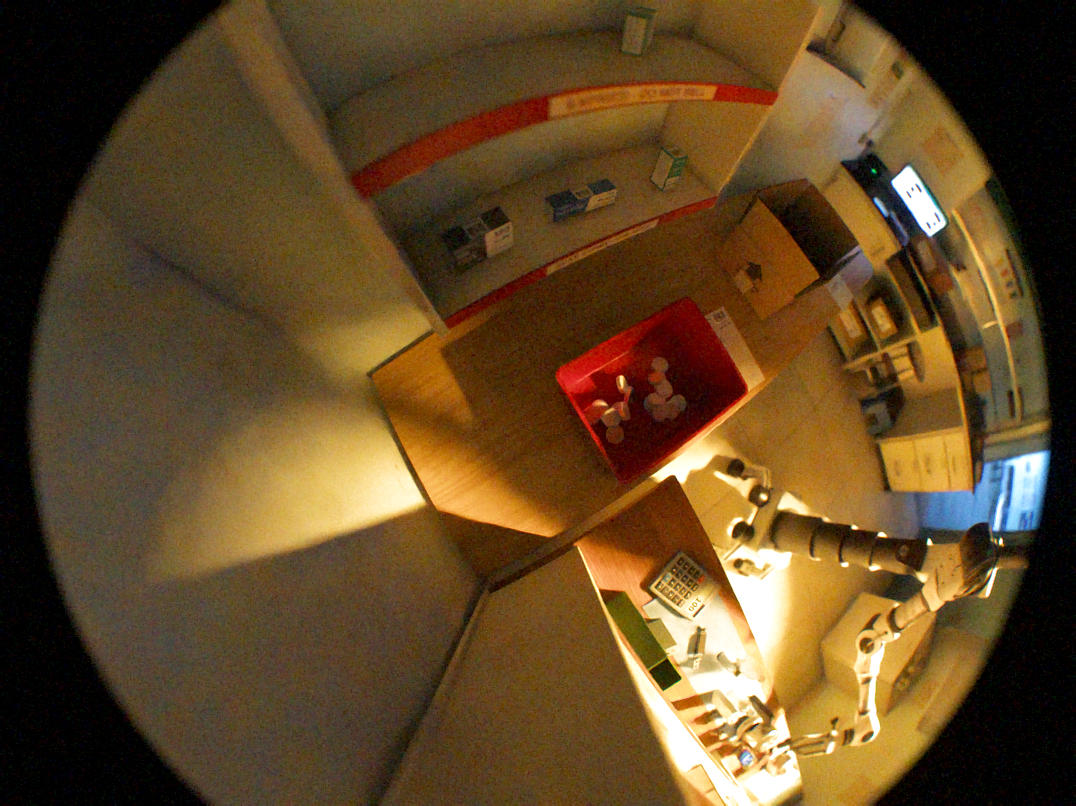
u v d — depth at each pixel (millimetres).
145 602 52
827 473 1438
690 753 251
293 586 205
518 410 645
